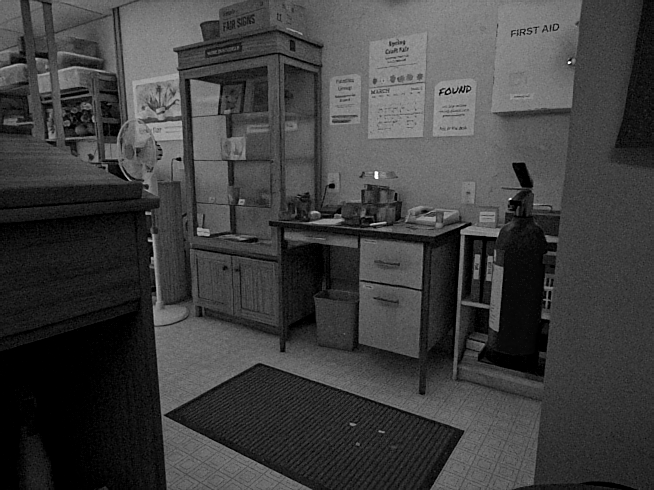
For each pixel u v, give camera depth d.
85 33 4.085
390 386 2.098
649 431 0.779
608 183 0.755
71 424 0.823
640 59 0.680
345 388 2.079
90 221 0.556
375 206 2.309
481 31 2.132
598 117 0.749
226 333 2.750
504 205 2.198
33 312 0.512
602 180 0.759
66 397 0.817
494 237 2.105
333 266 2.776
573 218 0.793
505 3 2.056
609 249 0.770
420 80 2.331
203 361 2.362
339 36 2.558
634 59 0.686
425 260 1.913
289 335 2.718
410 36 2.324
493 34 2.105
